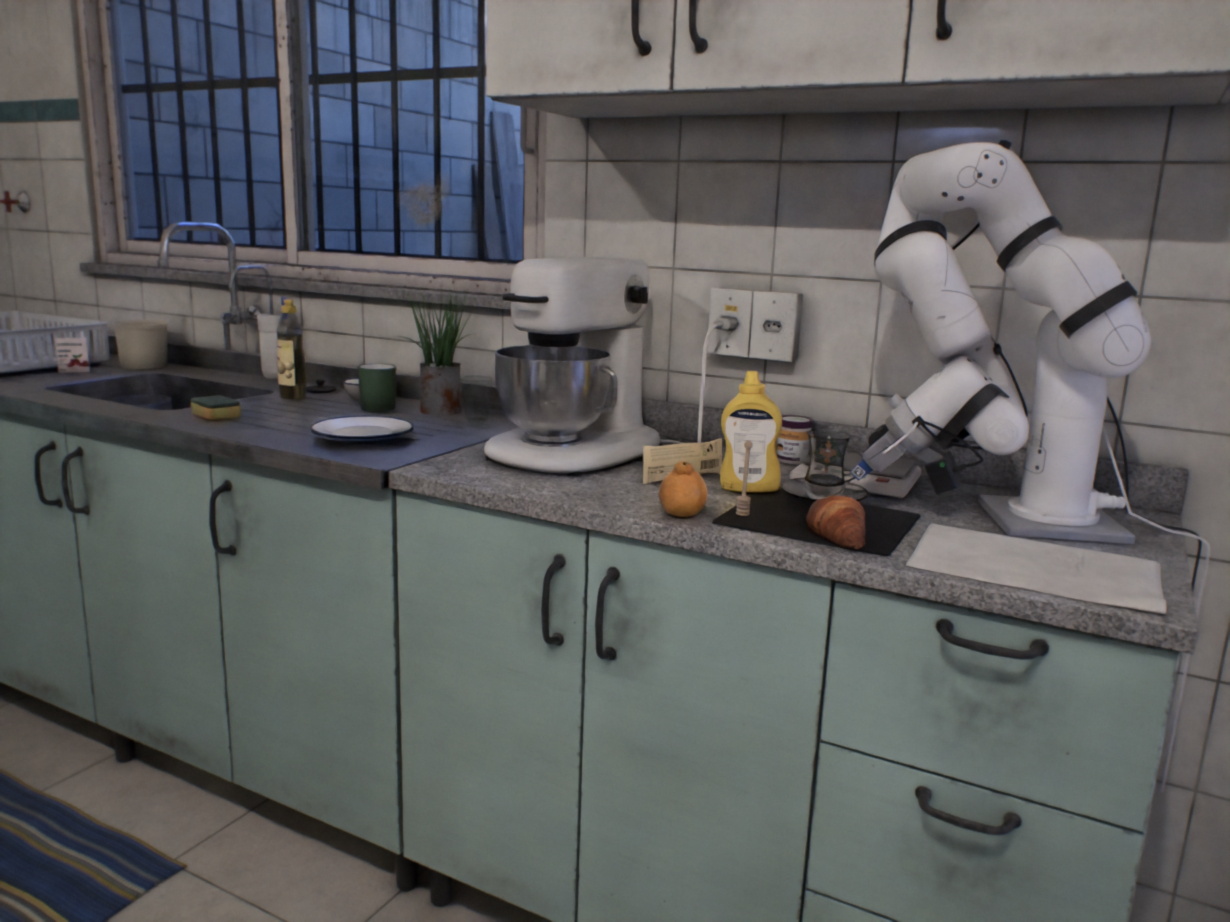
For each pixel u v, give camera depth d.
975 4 1.232
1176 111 1.401
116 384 2.335
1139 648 1.086
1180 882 1.610
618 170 1.848
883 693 1.245
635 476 1.590
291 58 2.232
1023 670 1.154
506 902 1.827
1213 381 1.445
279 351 2.101
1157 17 1.142
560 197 1.920
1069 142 1.474
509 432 1.718
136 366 2.435
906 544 1.293
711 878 1.435
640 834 1.484
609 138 1.843
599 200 1.880
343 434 1.765
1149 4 1.144
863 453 1.381
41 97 2.639
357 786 1.782
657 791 1.452
